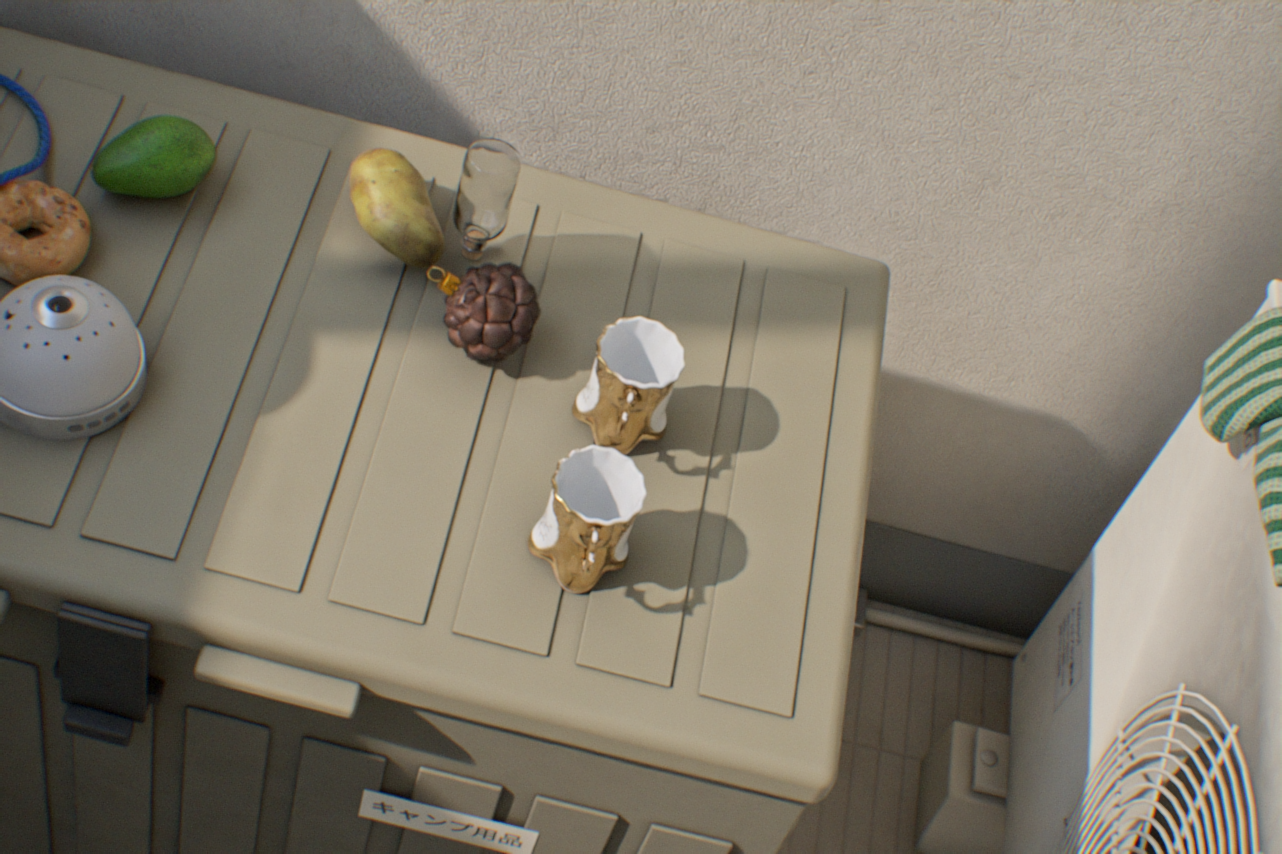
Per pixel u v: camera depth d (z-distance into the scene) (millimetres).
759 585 1309
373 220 1383
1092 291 1642
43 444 1251
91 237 1363
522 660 1236
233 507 1255
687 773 1251
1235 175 1520
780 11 1469
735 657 1270
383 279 1399
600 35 1514
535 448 1337
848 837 1851
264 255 1388
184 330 1332
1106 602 1649
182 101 1466
